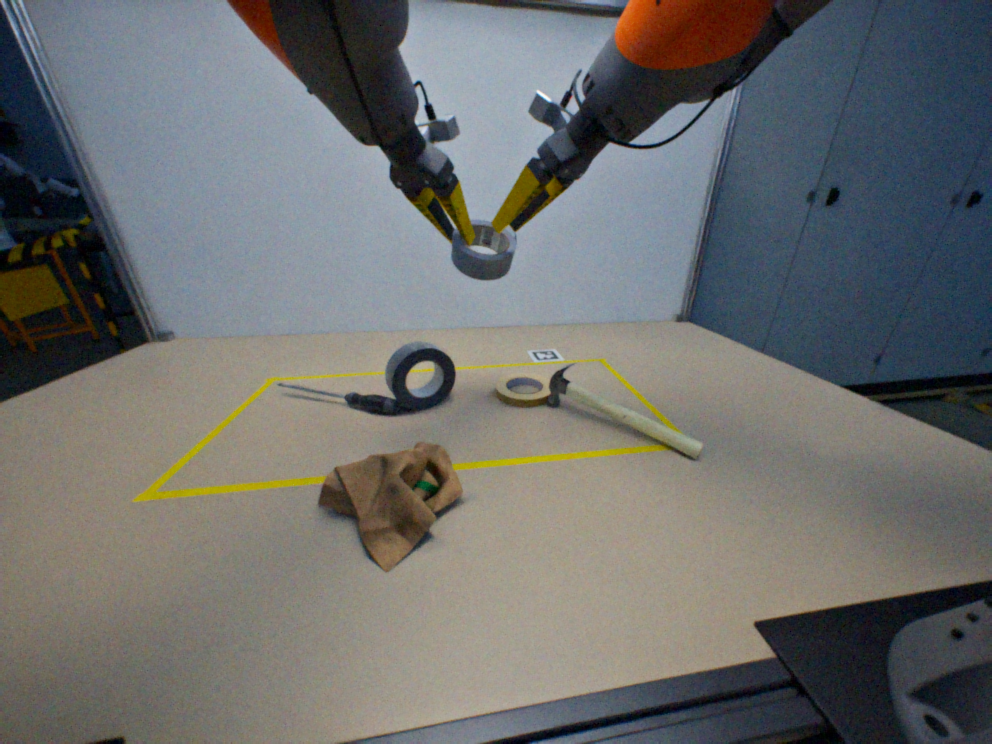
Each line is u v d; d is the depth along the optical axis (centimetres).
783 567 38.4
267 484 49.6
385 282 110.9
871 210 153.9
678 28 32.9
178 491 48.2
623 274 122.0
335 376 83.3
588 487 49.5
